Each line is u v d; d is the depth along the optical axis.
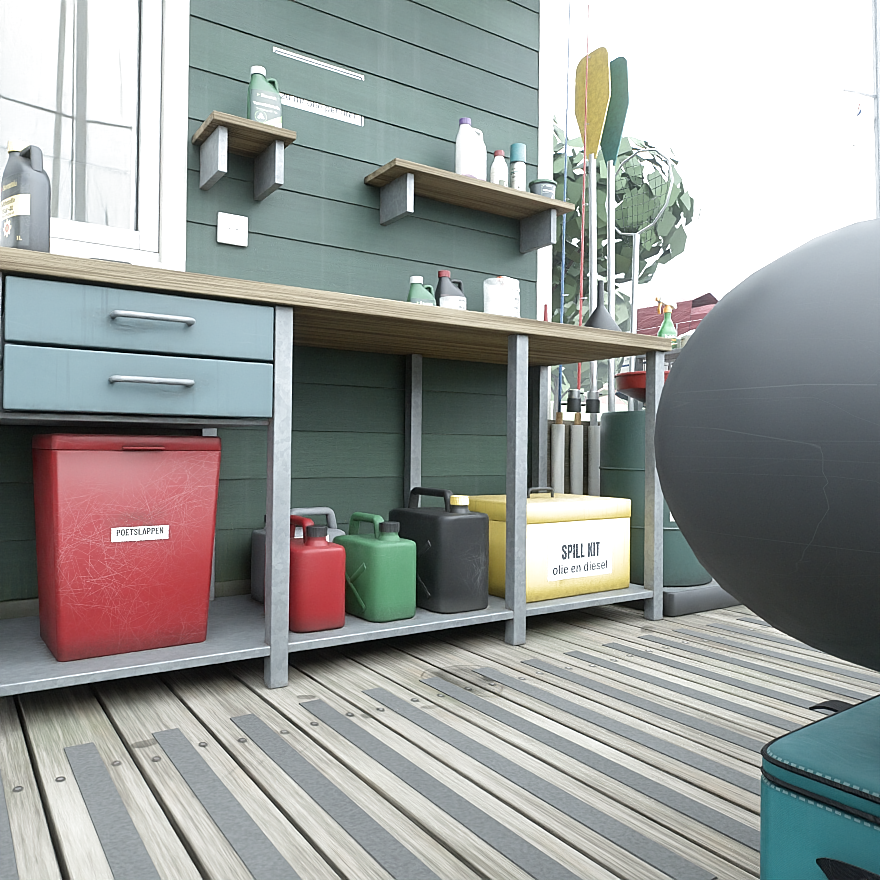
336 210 2.282
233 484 2.101
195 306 1.469
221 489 2.082
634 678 1.663
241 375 1.519
